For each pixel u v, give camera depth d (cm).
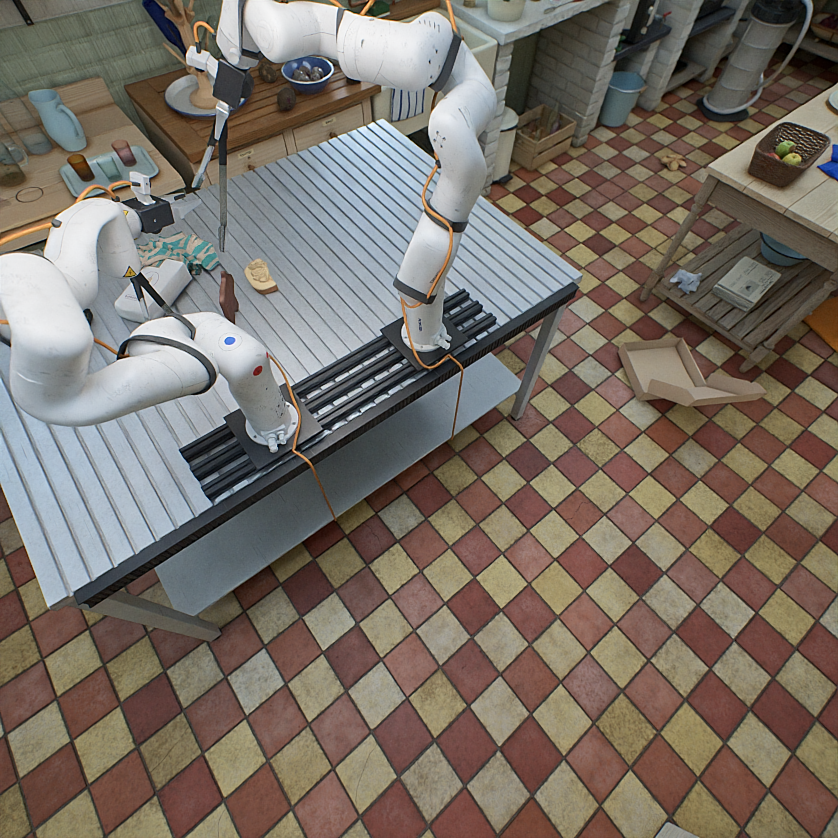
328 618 182.5
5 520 199.7
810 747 166.8
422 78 78.5
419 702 169.6
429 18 78.6
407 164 177.8
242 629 180.2
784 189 195.2
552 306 146.1
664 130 357.2
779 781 161.8
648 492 211.8
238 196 166.0
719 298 248.8
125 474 114.5
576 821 154.9
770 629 184.9
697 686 174.8
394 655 176.8
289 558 193.6
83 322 68.0
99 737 163.2
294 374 128.9
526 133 337.6
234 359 88.8
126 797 155.7
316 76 198.5
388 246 155.3
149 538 105.8
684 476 216.1
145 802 155.4
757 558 198.4
